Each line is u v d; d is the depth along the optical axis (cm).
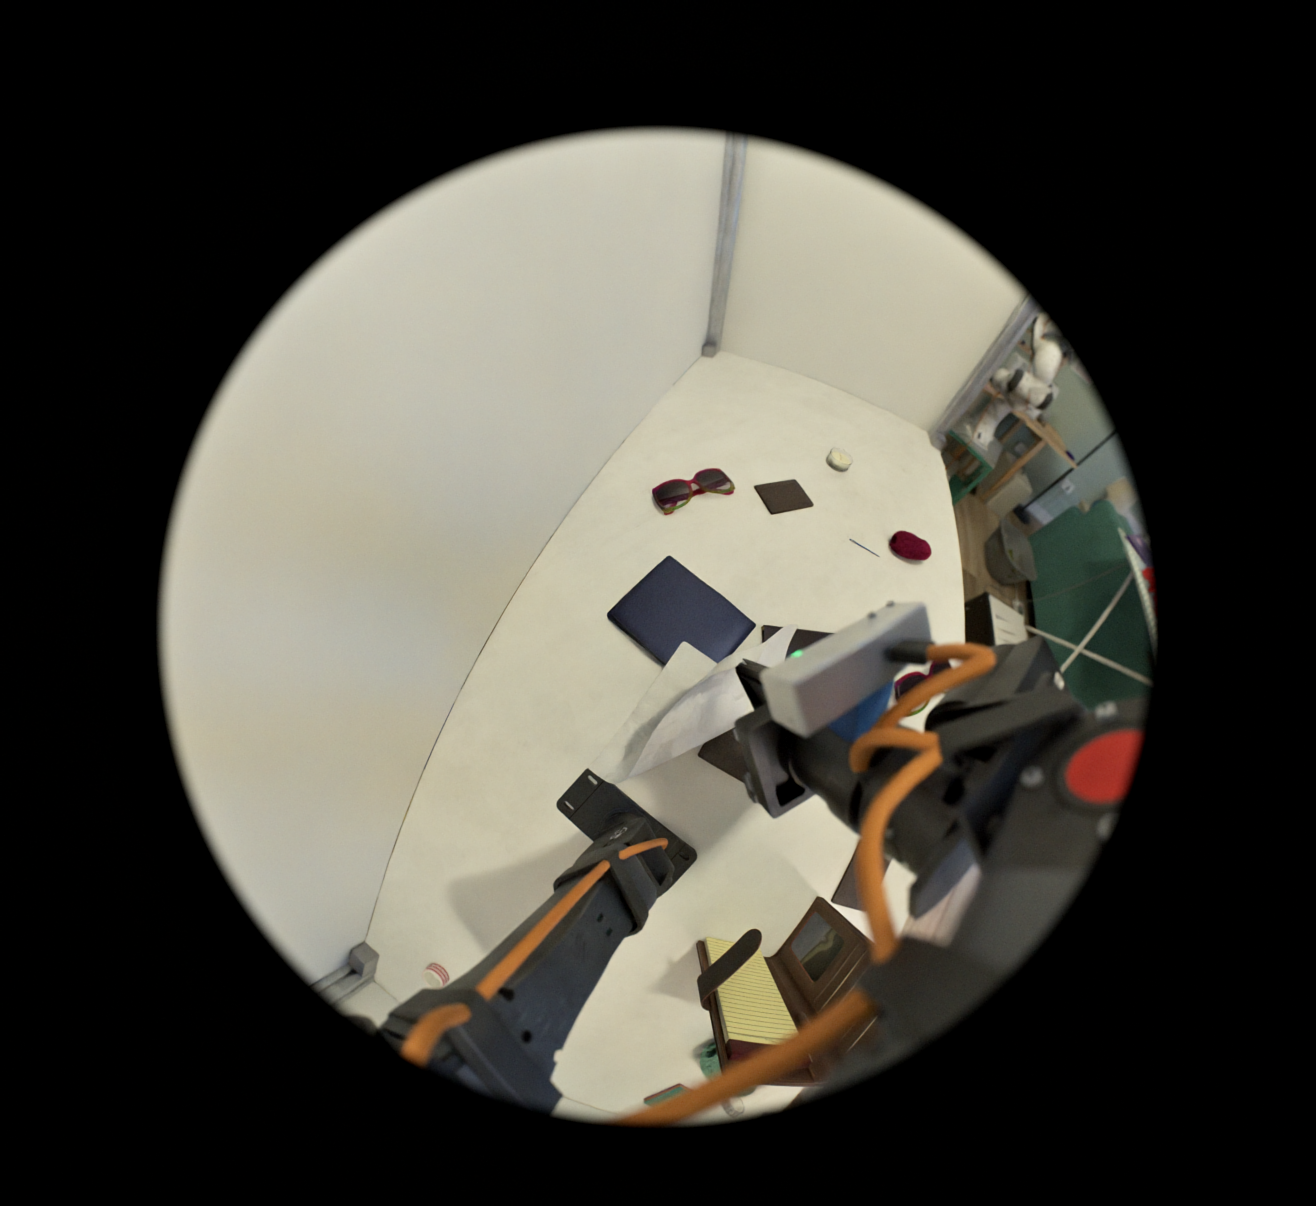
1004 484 141.7
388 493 20.2
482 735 38.7
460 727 38.9
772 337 65.3
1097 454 86.7
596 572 47.3
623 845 21.1
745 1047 12.1
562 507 49.0
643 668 42.2
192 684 7.7
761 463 56.1
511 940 11.0
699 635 41.6
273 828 13.8
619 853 19.0
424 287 12.5
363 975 20.1
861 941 19.7
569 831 34.6
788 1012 16.5
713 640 41.4
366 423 15.4
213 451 6.2
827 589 46.4
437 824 33.9
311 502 14.0
